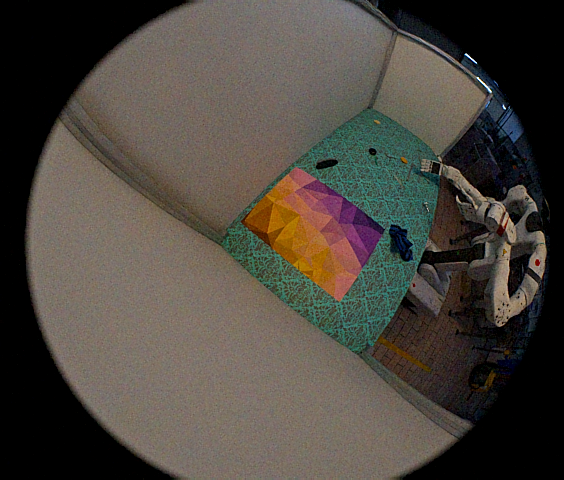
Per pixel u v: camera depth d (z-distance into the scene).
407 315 1.139
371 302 0.519
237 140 0.349
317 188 0.644
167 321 0.068
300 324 0.363
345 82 0.445
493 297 0.168
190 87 0.149
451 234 1.345
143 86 0.080
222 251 0.497
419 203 0.631
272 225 0.602
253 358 0.101
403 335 1.087
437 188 0.664
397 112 0.760
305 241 0.583
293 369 0.122
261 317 0.213
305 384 0.104
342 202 0.625
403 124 0.812
